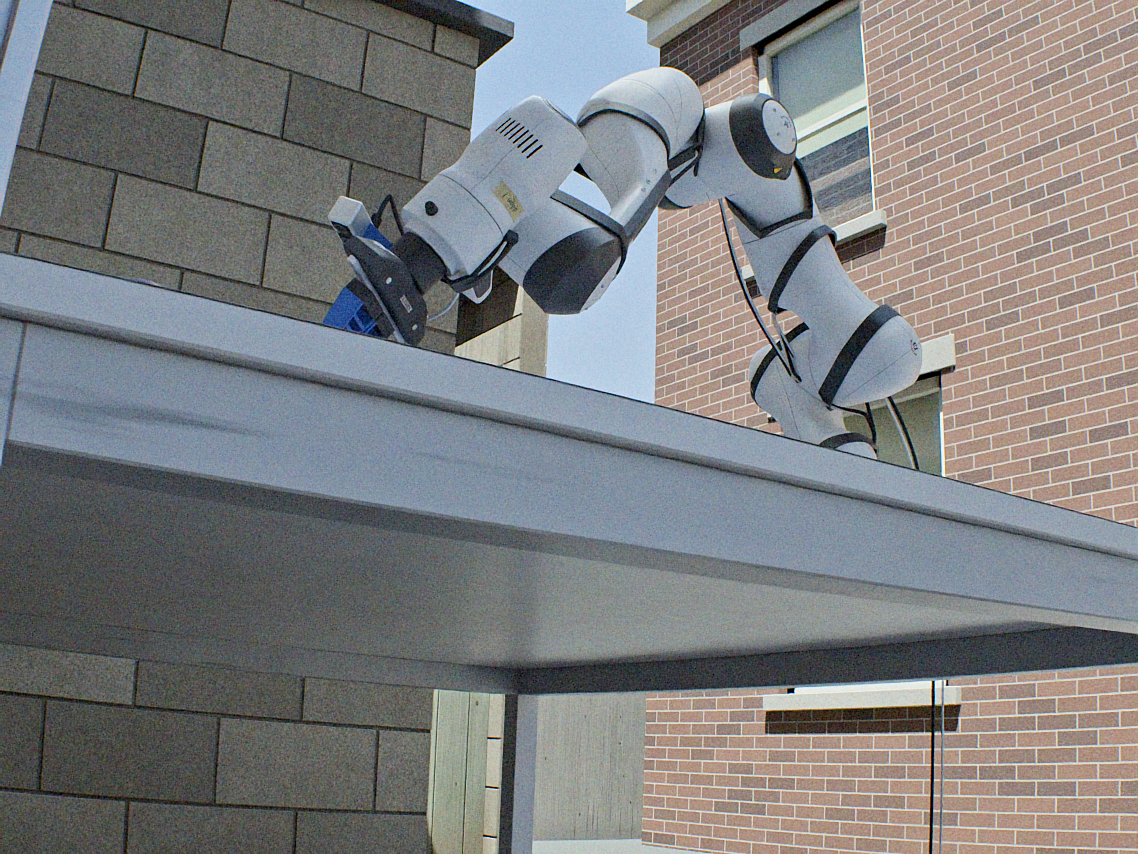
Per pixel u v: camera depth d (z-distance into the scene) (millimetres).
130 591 1340
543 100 1114
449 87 3254
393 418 519
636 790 7907
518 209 1077
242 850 2557
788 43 7608
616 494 582
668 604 1199
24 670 2355
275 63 2950
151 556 1044
